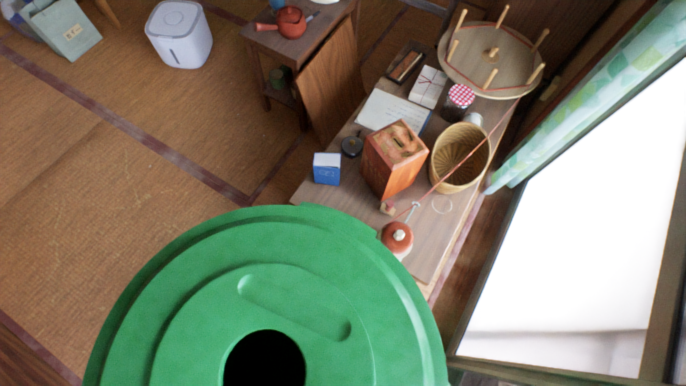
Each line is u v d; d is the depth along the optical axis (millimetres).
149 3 1921
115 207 1386
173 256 577
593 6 1128
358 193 1049
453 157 1103
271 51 1165
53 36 1595
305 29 1151
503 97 1119
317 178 1029
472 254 1329
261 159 1494
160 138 1532
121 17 1869
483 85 1117
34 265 1279
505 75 1161
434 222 1013
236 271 548
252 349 1157
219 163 1482
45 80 1665
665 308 463
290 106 1435
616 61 853
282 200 1413
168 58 1638
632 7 978
